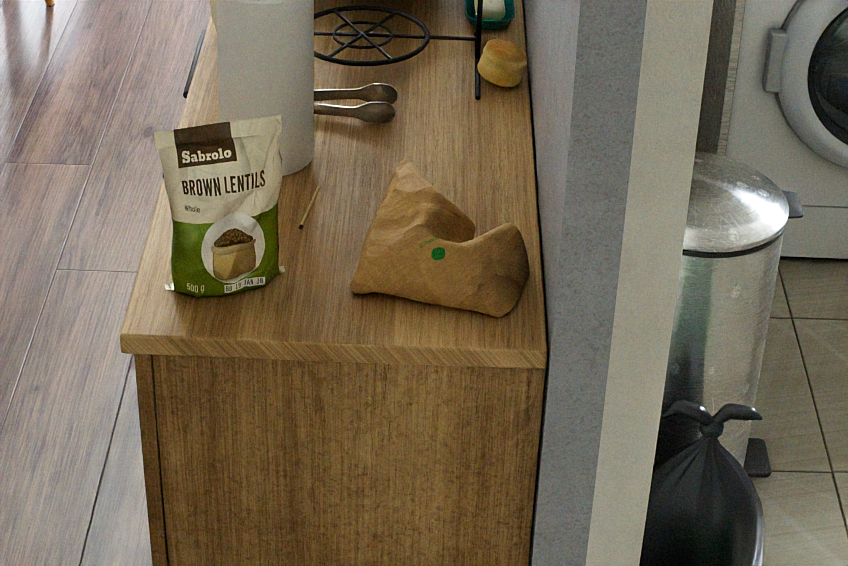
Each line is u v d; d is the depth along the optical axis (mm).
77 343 3119
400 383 1819
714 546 2481
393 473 1886
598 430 1825
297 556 1955
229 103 2009
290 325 1802
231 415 1844
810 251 3411
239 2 1927
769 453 2930
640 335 1758
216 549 1951
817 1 3071
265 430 1855
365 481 1893
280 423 1850
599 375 1786
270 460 1878
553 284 1771
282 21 1941
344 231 1956
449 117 2188
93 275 3304
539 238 1962
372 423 1848
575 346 1766
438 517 1920
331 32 2281
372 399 1831
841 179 3317
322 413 1842
